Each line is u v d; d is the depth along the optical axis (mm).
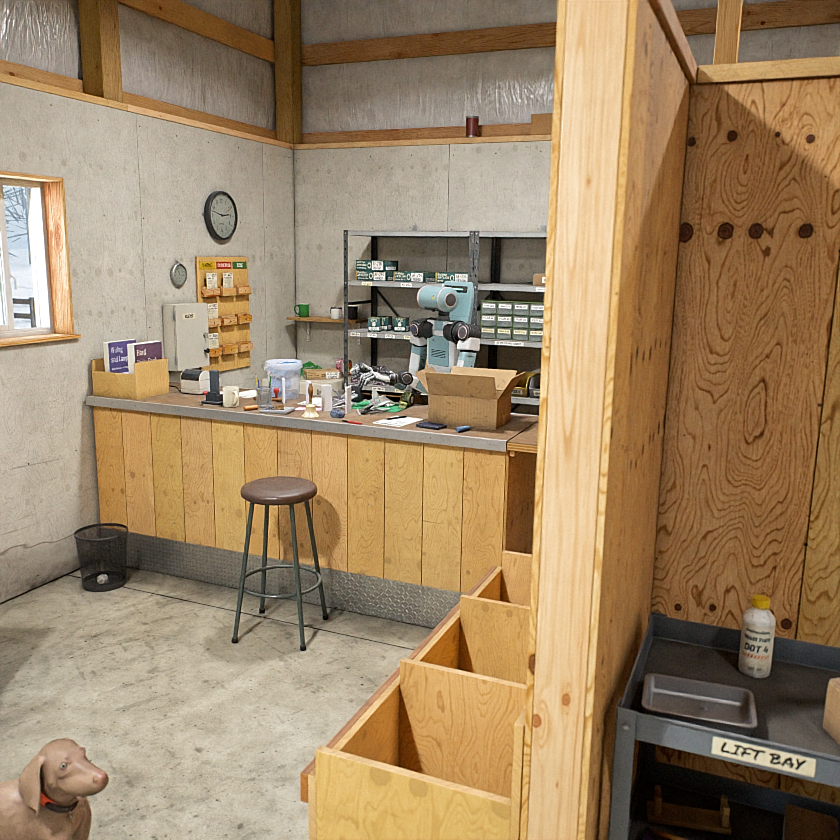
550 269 1271
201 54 5227
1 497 3928
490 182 5451
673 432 1991
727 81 1804
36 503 4123
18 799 1960
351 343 6066
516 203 5408
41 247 4174
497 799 1486
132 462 4344
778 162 1802
